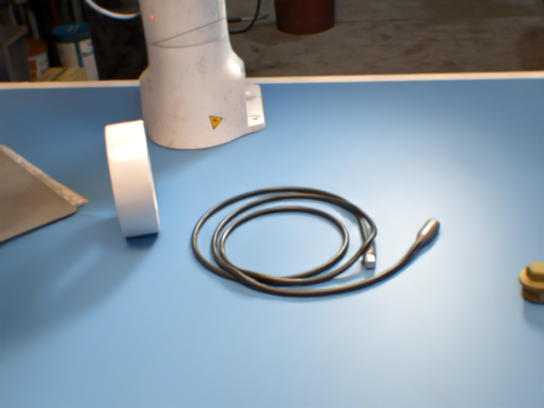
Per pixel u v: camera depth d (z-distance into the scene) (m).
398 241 0.866
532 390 0.661
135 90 1.308
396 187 0.967
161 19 1.030
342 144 1.078
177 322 0.775
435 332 0.733
